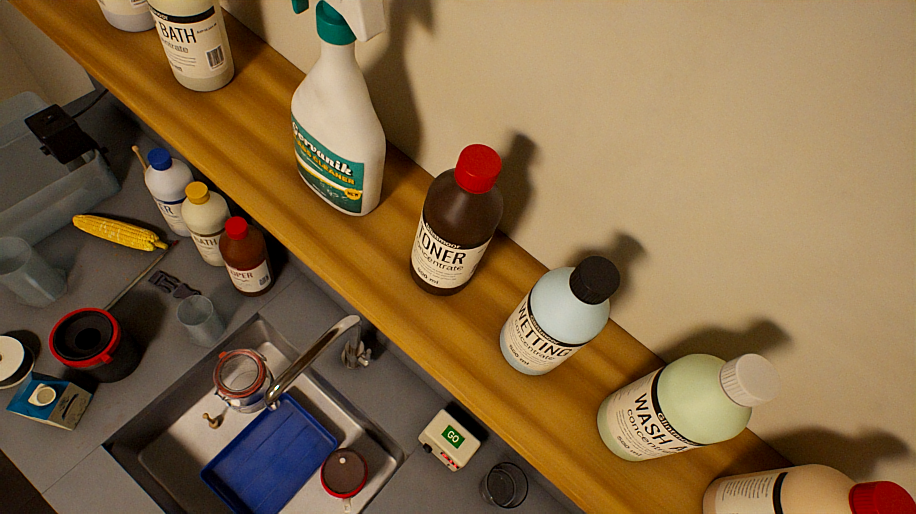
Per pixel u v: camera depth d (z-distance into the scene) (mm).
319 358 1107
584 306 420
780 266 402
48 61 1532
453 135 554
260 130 612
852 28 280
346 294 543
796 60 307
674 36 342
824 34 290
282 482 1147
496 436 1046
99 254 1122
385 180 612
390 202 600
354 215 576
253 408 1140
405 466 1041
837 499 387
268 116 623
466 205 426
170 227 1159
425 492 1027
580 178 477
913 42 268
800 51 302
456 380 520
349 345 1032
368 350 1005
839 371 431
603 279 401
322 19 393
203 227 1008
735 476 493
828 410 466
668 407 409
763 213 383
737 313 461
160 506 947
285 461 1166
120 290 1096
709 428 391
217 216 1011
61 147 1019
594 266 405
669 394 408
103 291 1089
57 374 1004
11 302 1048
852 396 439
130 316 1076
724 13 315
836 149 324
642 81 377
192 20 536
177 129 592
